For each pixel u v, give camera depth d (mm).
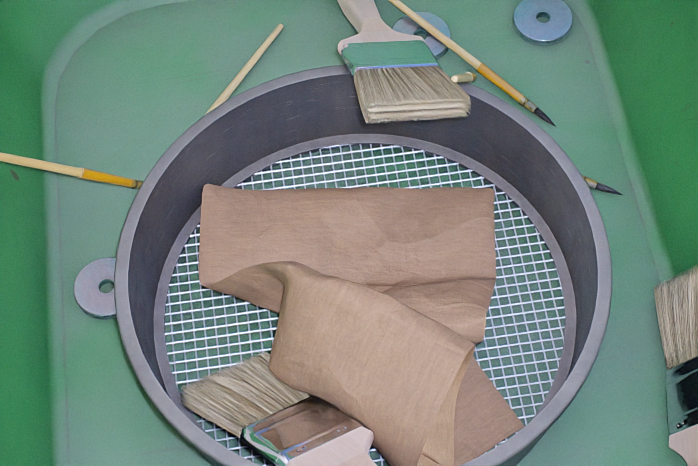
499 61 1005
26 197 929
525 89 991
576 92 988
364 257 909
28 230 917
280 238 902
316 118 942
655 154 935
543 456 848
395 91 841
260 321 902
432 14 1021
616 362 879
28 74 988
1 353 838
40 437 848
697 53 897
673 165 914
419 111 839
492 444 837
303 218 910
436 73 871
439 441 835
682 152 905
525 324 885
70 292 917
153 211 877
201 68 1010
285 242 901
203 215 912
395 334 777
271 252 898
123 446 860
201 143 898
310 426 793
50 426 862
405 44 912
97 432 865
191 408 824
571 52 1007
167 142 977
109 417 870
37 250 920
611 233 928
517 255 910
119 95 999
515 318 897
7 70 962
